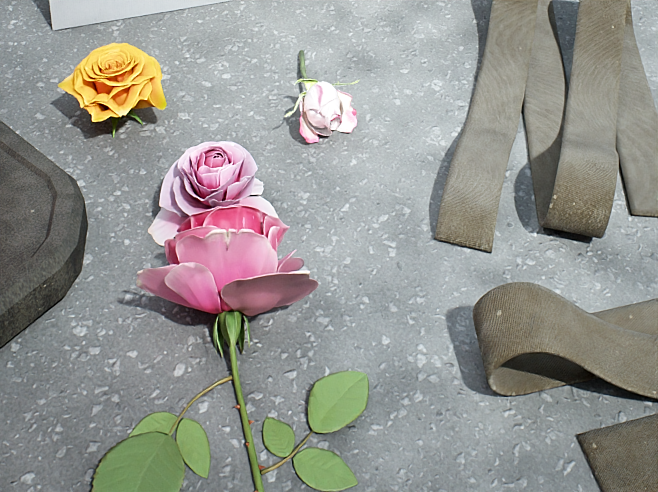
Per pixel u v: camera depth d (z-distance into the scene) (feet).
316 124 3.152
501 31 3.559
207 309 2.425
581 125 3.222
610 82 3.378
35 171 2.811
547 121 3.260
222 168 2.782
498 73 3.421
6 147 2.877
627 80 3.450
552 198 2.787
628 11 3.709
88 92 3.060
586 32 3.492
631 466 2.302
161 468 2.233
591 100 3.324
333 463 2.283
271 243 2.450
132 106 3.053
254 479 2.239
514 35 3.538
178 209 2.789
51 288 2.556
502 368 2.485
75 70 3.147
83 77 3.072
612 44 3.459
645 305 2.675
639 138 3.212
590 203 2.777
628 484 2.267
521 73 3.410
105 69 3.095
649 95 3.388
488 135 3.157
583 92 3.352
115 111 3.027
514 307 2.414
